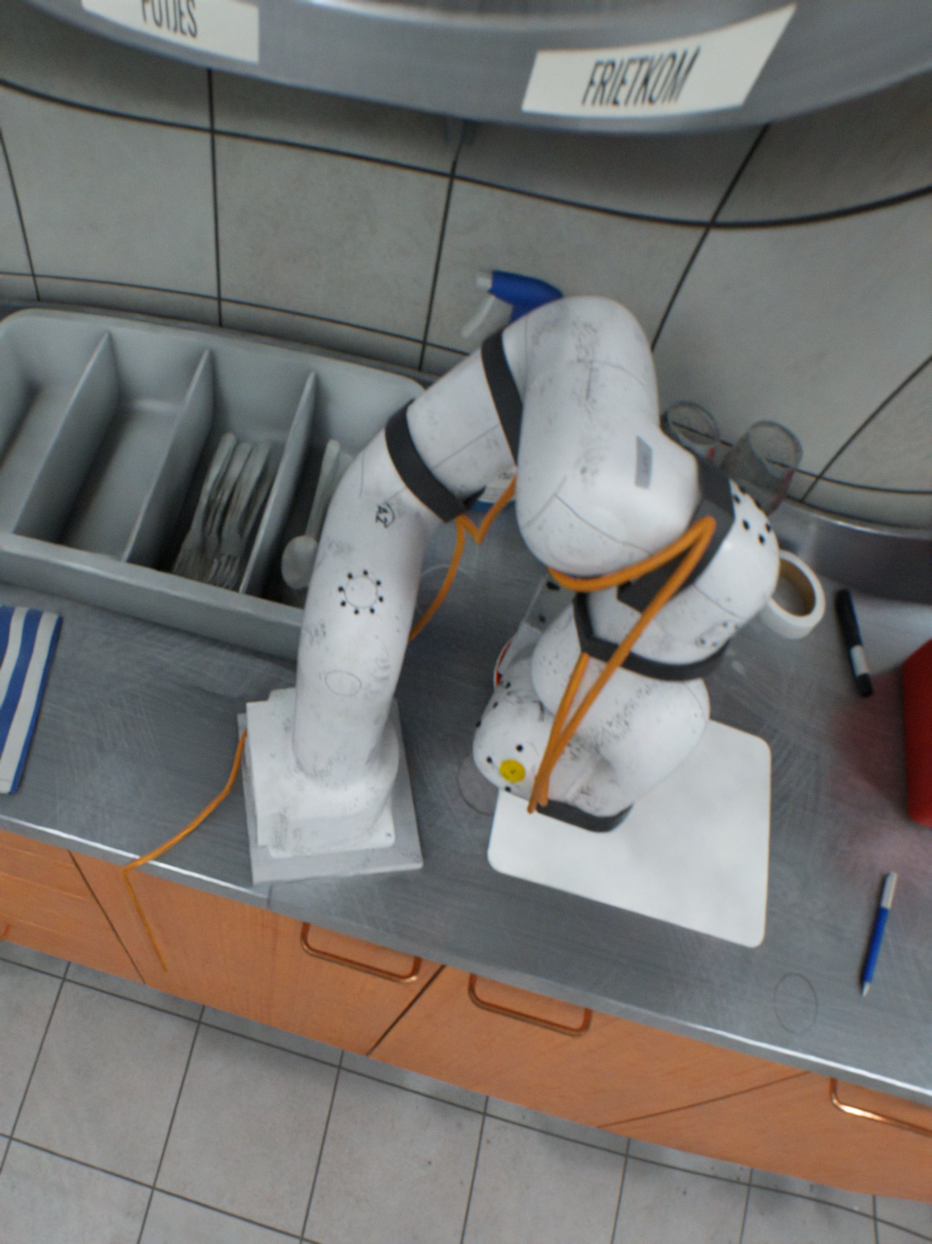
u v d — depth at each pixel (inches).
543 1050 42.43
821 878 31.02
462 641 34.48
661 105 15.79
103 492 36.96
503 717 23.80
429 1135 61.95
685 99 15.72
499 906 30.75
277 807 28.40
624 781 21.82
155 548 34.36
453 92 16.23
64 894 43.75
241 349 34.73
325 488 35.02
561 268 29.30
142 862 31.25
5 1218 60.10
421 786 32.35
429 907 30.75
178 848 31.55
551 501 15.45
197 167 29.93
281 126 27.65
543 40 15.48
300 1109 62.59
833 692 33.87
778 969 29.85
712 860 31.15
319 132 27.48
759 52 15.39
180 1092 63.10
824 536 34.04
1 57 28.81
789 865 31.21
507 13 15.44
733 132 25.01
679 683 19.94
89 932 50.48
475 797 32.19
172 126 28.74
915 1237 58.61
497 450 20.69
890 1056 28.61
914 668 33.26
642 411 15.31
